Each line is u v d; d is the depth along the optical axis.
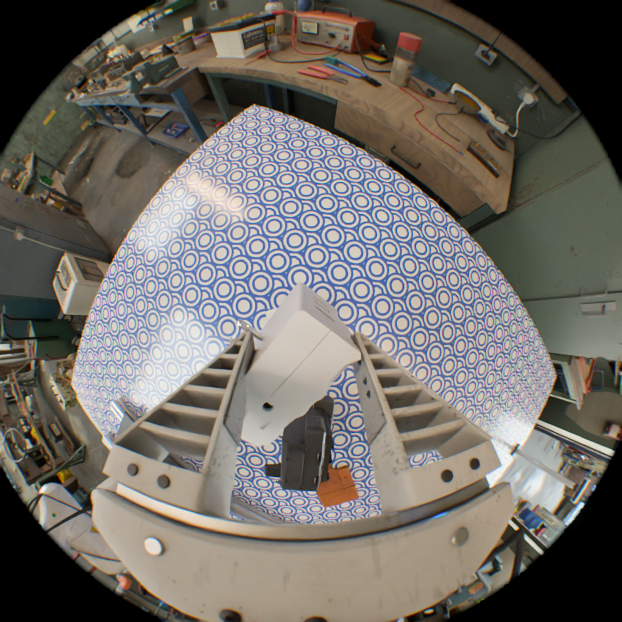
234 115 1.111
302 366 0.089
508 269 0.572
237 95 1.042
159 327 0.457
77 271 0.719
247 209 0.465
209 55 0.397
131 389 0.452
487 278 0.455
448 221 0.461
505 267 0.580
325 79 0.356
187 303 0.458
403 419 0.066
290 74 0.358
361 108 0.382
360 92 0.353
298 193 0.465
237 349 0.101
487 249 0.601
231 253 0.461
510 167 0.344
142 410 0.449
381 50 0.314
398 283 0.456
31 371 1.050
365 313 0.454
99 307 0.461
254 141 0.473
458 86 0.321
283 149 0.471
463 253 0.457
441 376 0.447
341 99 0.382
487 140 0.347
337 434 0.445
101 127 1.361
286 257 0.460
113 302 0.461
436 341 0.450
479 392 0.443
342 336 0.090
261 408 0.095
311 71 0.358
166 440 0.055
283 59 0.364
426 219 0.461
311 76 0.355
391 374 0.083
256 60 0.365
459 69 0.255
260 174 0.468
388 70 0.359
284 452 0.273
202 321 0.457
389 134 0.415
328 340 0.086
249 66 0.363
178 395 0.069
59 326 1.014
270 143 0.472
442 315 0.453
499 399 0.441
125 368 0.454
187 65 0.396
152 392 0.451
